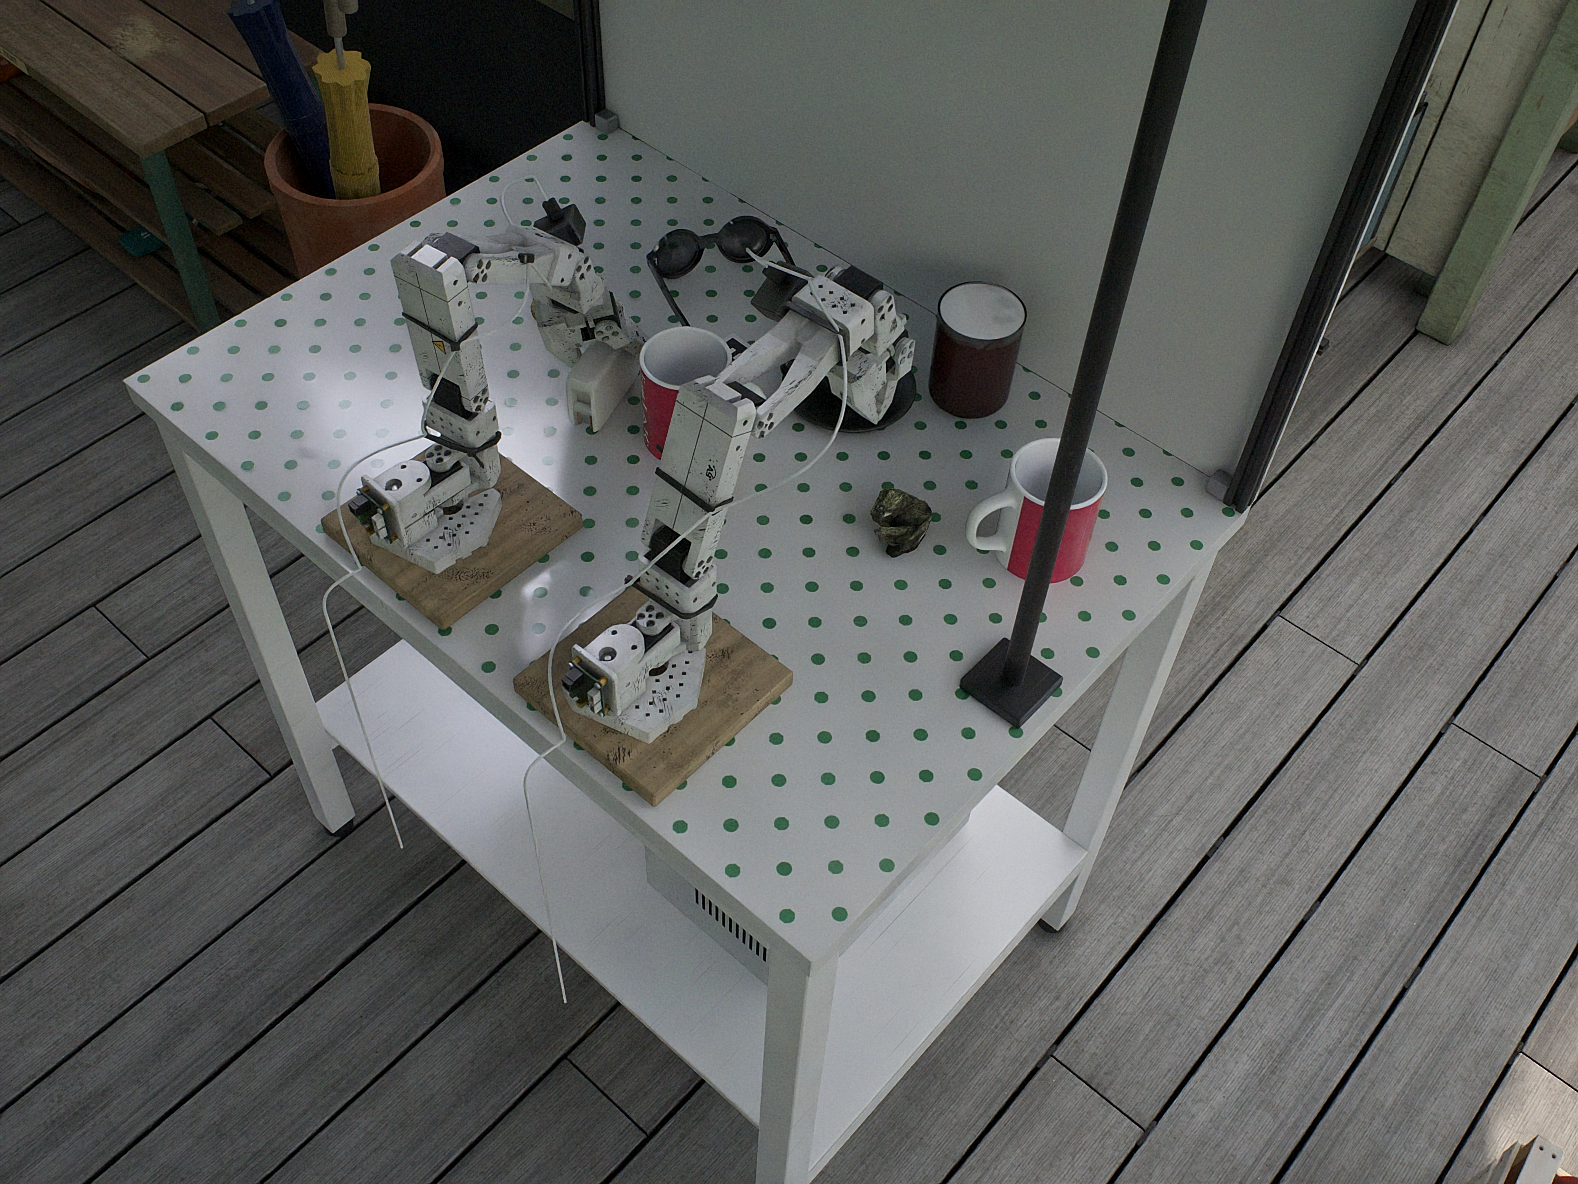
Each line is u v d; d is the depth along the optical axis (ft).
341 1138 5.801
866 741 3.864
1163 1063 6.119
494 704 3.958
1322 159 3.641
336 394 4.577
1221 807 6.892
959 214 4.578
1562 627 7.640
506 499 4.258
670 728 3.796
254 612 5.373
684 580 3.642
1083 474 4.168
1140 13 3.750
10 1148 5.726
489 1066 6.002
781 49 4.688
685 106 5.167
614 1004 6.195
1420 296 9.246
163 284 8.516
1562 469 8.352
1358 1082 6.099
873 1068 5.280
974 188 4.474
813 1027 3.972
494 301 4.872
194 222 8.747
